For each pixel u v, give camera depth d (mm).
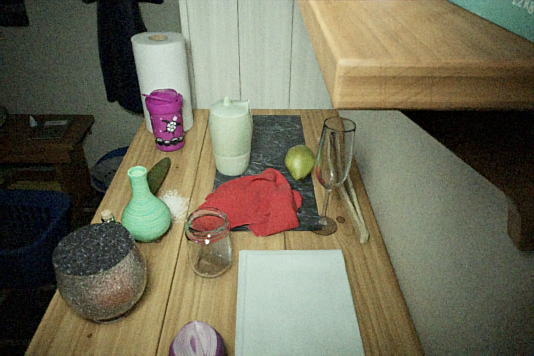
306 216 810
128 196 853
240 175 922
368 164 877
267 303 626
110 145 2216
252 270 677
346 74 161
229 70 1195
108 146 2219
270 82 1220
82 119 2017
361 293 659
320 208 834
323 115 1183
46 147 1825
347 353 560
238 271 674
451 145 274
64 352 564
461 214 473
